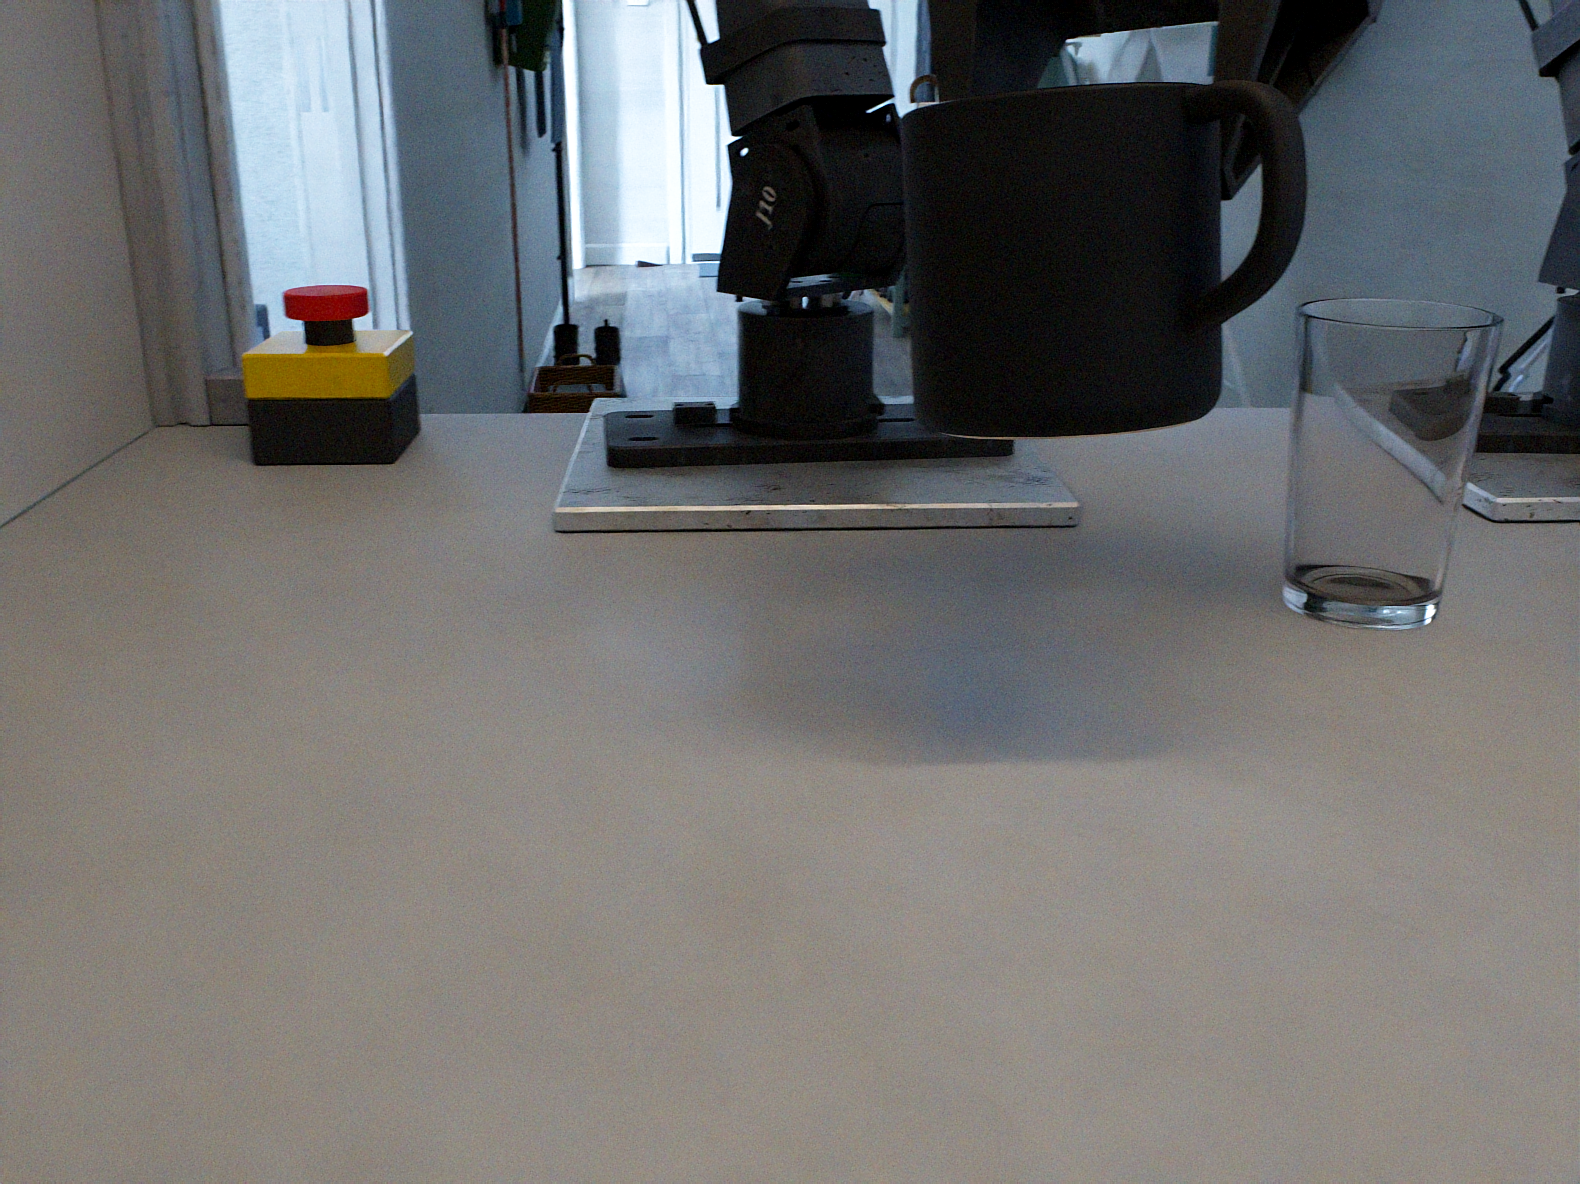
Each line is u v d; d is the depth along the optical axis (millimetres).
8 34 649
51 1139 275
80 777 414
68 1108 283
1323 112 2618
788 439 696
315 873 366
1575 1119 281
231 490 691
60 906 351
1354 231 2514
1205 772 419
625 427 719
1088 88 366
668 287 6546
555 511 626
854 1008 314
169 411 806
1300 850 377
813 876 365
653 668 490
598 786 410
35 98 674
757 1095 287
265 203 2704
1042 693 471
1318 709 460
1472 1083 291
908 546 613
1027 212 374
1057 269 375
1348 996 318
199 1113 282
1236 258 3028
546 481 707
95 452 734
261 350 725
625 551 606
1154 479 713
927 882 362
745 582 571
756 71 655
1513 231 2048
